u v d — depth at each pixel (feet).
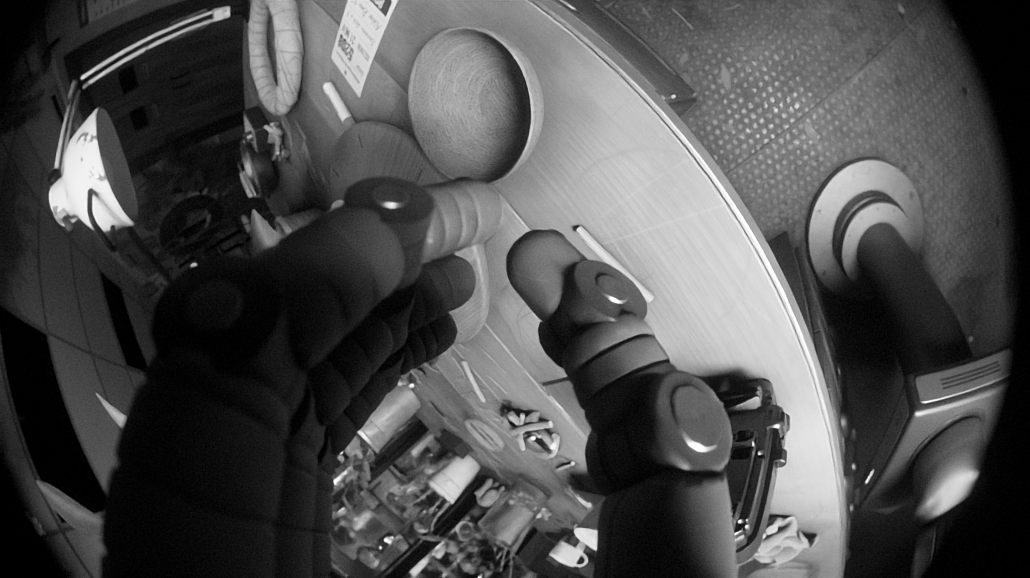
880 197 1.352
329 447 0.191
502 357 1.444
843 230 1.748
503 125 0.799
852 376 2.232
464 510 6.959
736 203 0.567
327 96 1.325
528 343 1.260
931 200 0.933
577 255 0.251
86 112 2.699
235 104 7.834
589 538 1.277
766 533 0.718
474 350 1.584
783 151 2.145
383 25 0.876
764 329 0.605
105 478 1.775
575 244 0.882
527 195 0.904
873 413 1.986
